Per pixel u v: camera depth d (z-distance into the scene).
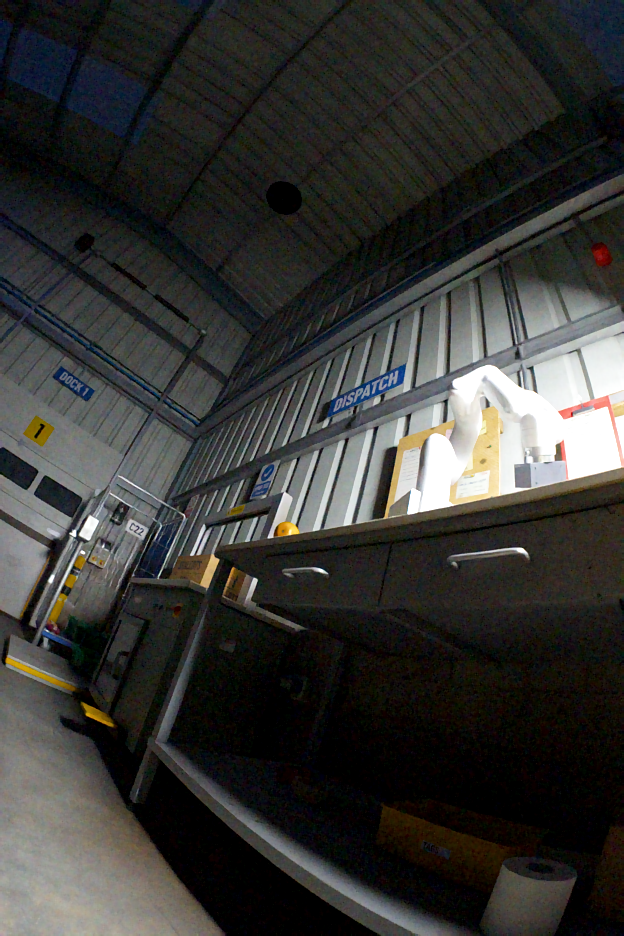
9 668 1.657
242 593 1.594
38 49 2.895
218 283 6.476
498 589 0.497
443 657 1.022
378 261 4.208
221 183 5.105
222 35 2.981
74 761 0.980
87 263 5.147
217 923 0.423
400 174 4.129
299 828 0.586
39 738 1.016
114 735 1.198
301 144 4.238
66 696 1.742
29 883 0.337
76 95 3.749
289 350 4.713
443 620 0.668
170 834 0.755
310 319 4.654
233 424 4.838
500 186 2.795
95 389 4.901
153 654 1.412
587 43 1.727
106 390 5.001
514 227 1.978
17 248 4.423
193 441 5.644
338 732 1.281
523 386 1.604
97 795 0.817
